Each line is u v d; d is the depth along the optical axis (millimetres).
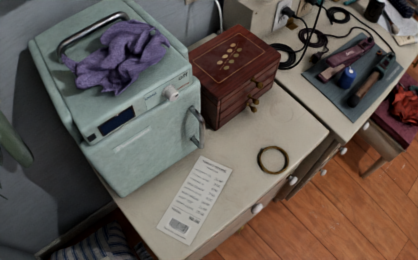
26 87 567
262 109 733
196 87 469
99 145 409
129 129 429
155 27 463
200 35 881
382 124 1094
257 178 642
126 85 393
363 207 1356
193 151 671
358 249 1243
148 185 627
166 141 535
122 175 517
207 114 670
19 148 501
